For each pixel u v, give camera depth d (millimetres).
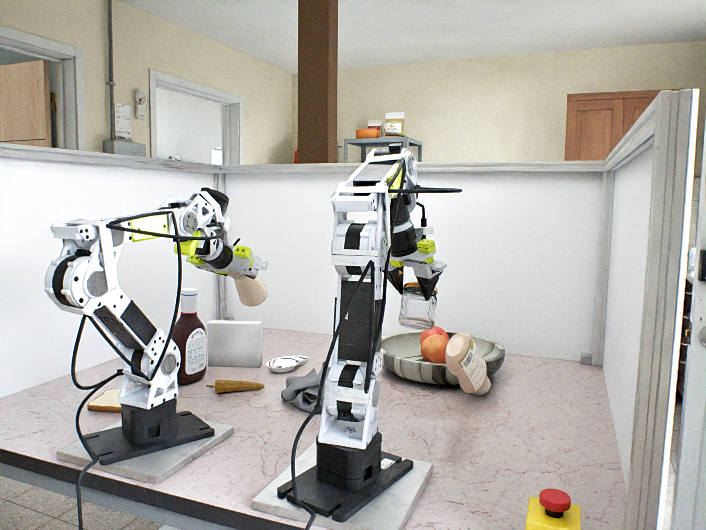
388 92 4713
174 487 892
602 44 3945
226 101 4246
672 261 583
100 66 3095
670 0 3044
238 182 1999
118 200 1580
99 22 3068
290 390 1246
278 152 4913
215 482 911
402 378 1462
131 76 3310
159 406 1001
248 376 1462
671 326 589
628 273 1062
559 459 1005
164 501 878
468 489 898
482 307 1724
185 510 864
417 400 1302
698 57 3797
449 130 4540
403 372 1400
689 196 571
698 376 1389
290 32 3791
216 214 1122
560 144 4214
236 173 1987
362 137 4457
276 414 1206
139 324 952
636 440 613
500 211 1675
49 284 848
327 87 3085
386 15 3415
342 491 840
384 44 4061
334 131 3182
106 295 889
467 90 4450
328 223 1886
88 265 851
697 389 1393
